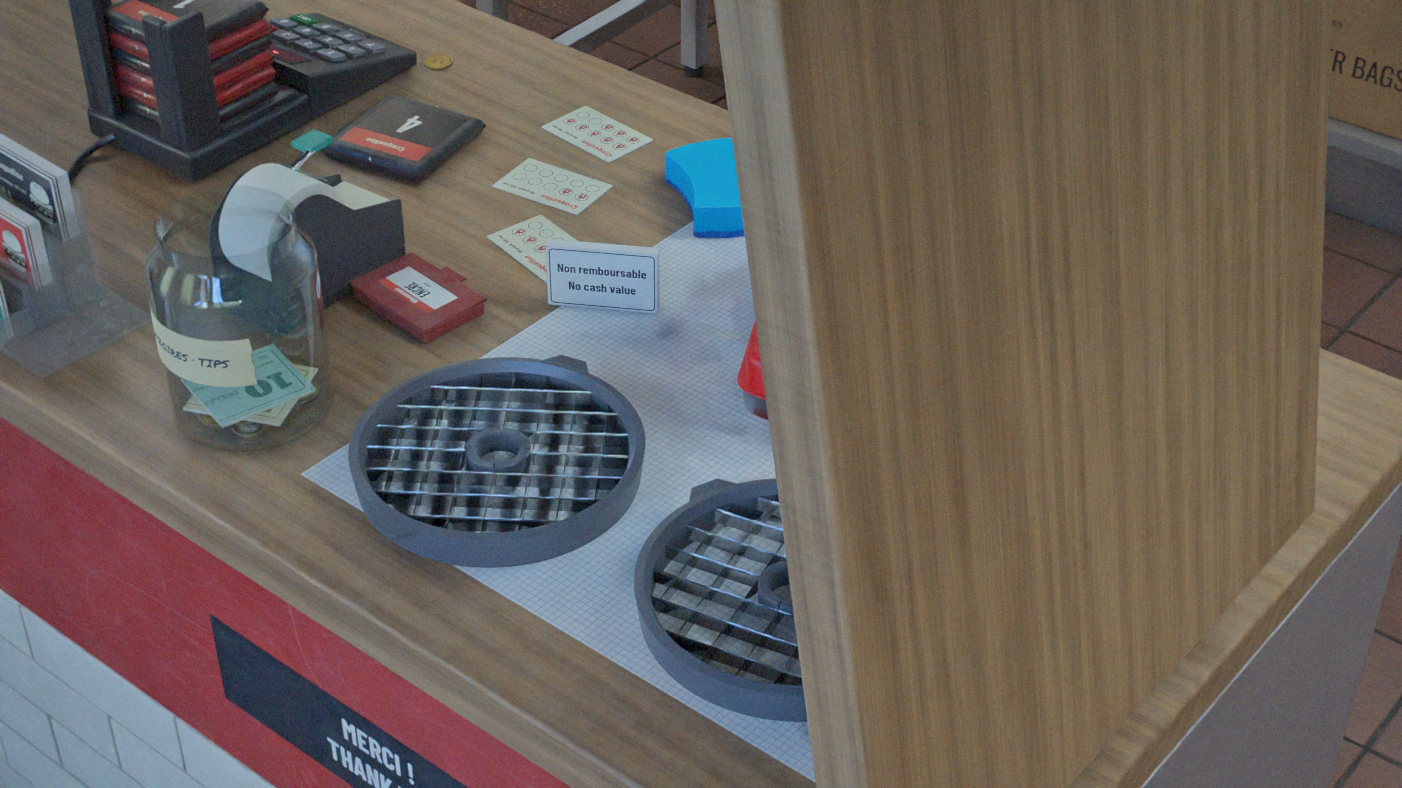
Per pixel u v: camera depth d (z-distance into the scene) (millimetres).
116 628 1561
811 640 898
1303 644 1405
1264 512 1220
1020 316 929
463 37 1909
